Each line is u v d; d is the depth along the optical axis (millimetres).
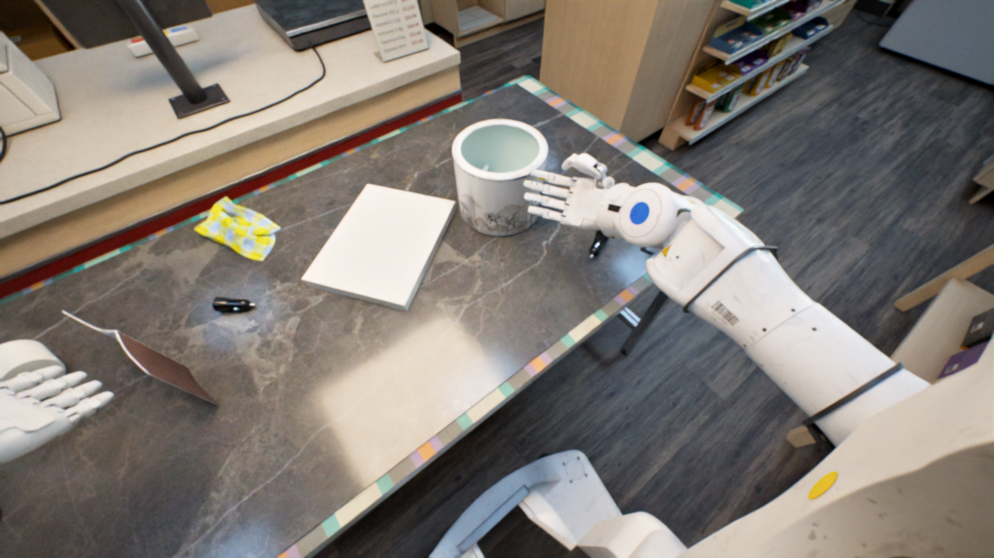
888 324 1574
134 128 845
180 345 662
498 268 750
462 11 3031
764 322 354
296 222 825
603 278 734
